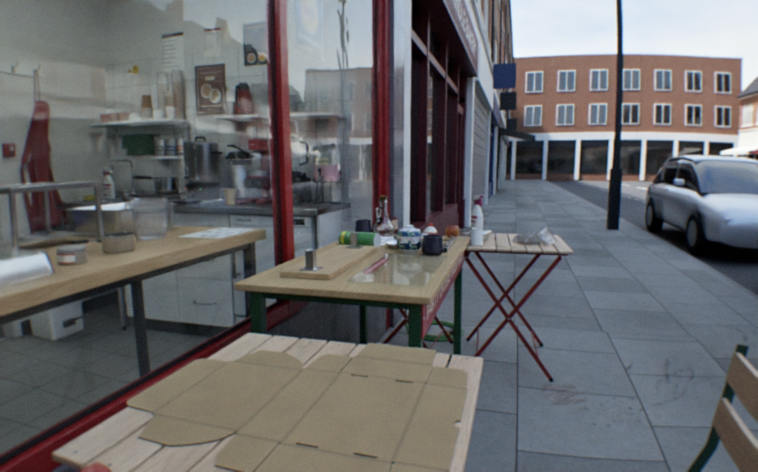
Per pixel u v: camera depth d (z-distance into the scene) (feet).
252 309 4.777
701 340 10.004
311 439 2.435
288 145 6.032
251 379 3.126
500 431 6.776
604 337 10.470
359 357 3.477
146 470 2.130
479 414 7.252
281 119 5.879
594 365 8.994
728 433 2.554
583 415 7.159
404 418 2.639
